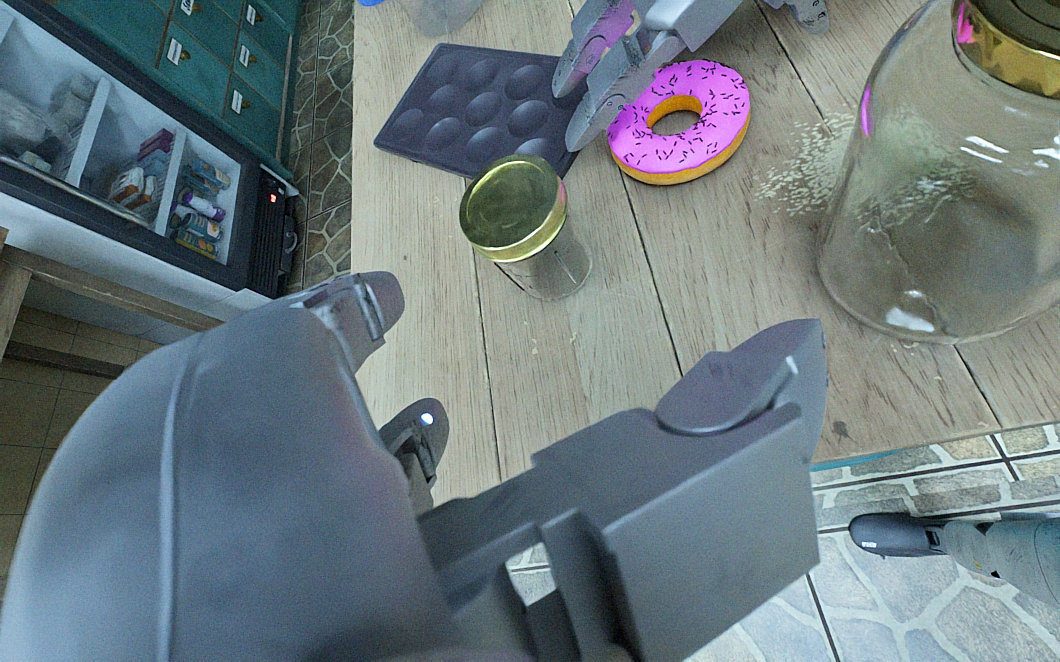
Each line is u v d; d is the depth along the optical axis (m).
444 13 0.570
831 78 0.338
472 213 0.302
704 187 0.350
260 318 0.083
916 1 0.331
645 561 0.056
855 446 0.260
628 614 0.058
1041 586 0.419
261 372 0.061
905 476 0.900
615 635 0.064
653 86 0.360
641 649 0.059
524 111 0.444
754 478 0.061
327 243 1.866
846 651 0.851
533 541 0.058
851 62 0.336
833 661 0.854
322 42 2.446
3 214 1.137
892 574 0.861
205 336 0.079
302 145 2.188
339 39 2.382
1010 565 0.465
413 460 0.147
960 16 0.139
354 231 0.501
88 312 1.573
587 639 0.062
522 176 0.295
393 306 0.168
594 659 0.063
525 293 0.384
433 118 0.491
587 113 0.317
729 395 0.073
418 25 0.584
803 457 0.064
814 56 0.350
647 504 0.055
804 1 0.287
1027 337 0.246
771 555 0.065
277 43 2.297
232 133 1.880
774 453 0.062
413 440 0.168
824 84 0.339
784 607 0.908
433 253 0.442
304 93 2.344
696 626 0.062
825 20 0.304
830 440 0.266
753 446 0.060
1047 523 0.415
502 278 0.399
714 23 0.260
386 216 0.488
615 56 0.289
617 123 0.362
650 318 0.334
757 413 0.070
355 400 0.075
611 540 0.054
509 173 0.301
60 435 1.519
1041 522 0.424
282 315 0.083
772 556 0.065
